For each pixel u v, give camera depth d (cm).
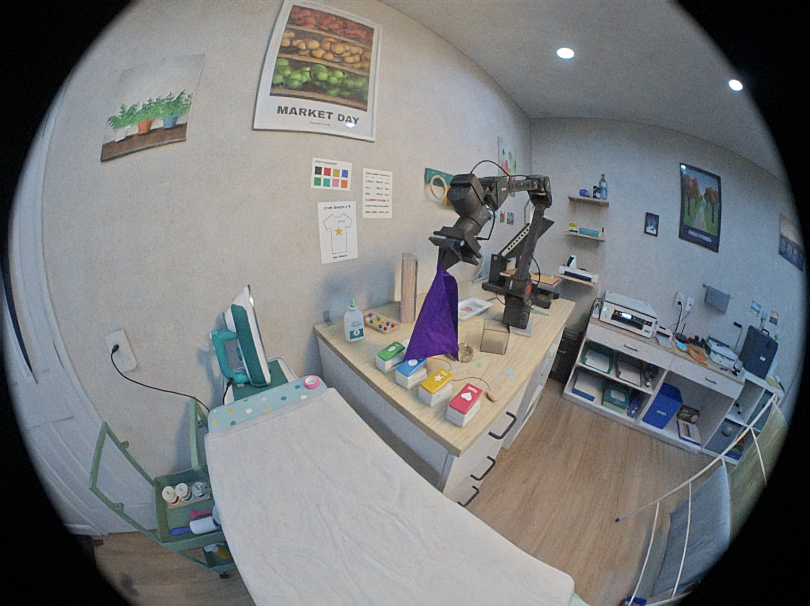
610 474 80.4
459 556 19.2
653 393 92.9
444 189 107.1
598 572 28.2
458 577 15.9
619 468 81.3
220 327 57.6
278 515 23.2
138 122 19.1
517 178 159.9
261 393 50.6
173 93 22.9
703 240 68.0
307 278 74.8
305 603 10.4
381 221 88.6
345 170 71.7
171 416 46.9
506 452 117.6
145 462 36.0
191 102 28.6
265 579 12.1
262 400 48.3
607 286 149.8
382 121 73.7
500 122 126.0
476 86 100.5
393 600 12.9
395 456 37.7
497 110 120.4
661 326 102.4
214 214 48.3
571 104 108.3
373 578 16.1
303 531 21.7
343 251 81.2
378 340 72.3
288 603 9.6
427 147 92.2
